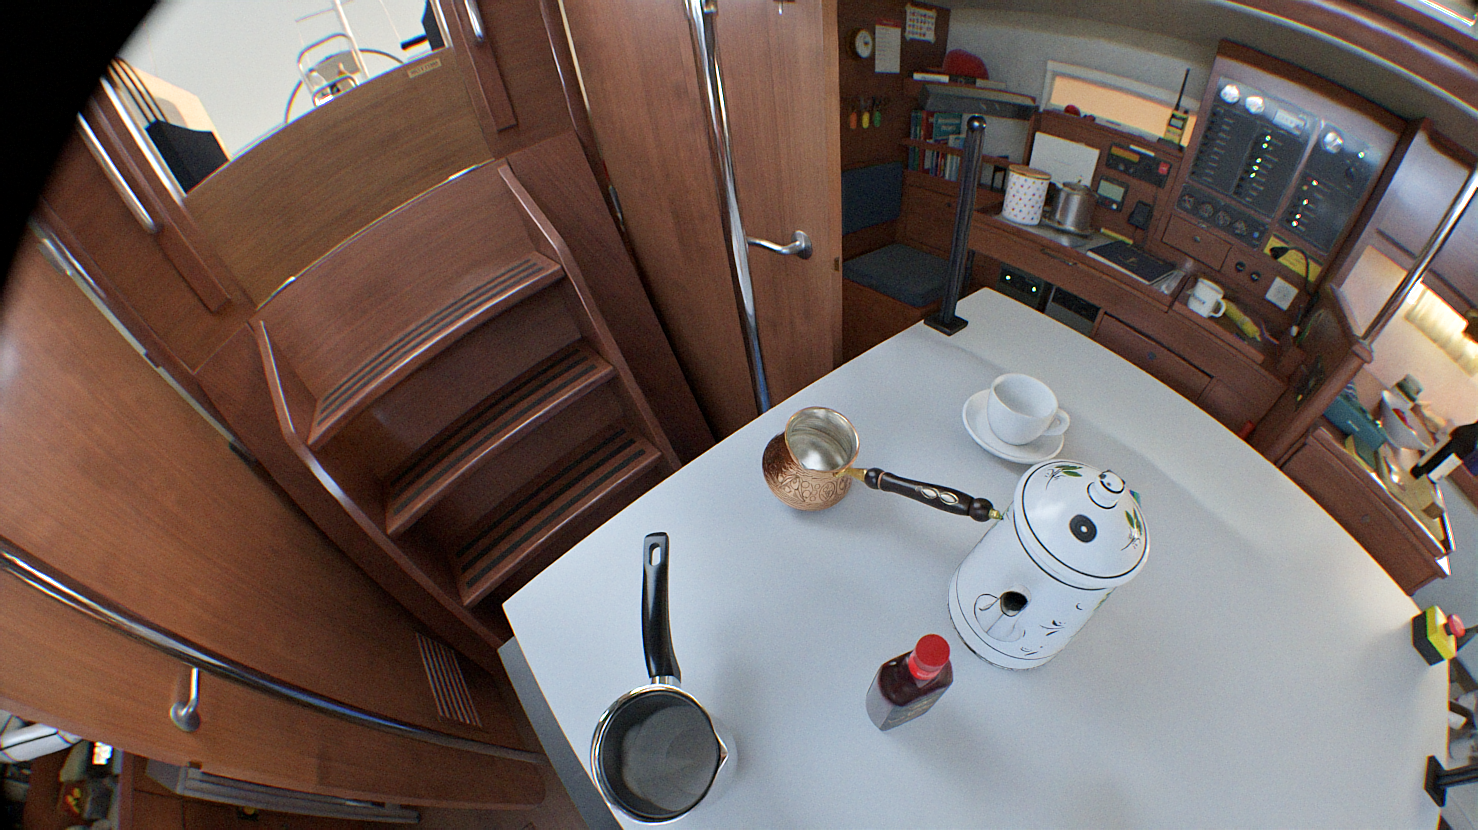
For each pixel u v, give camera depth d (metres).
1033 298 1.351
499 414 0.831
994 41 0.995
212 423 1.220
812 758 0.359
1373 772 0.255
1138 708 0.358
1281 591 0.405
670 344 1.263
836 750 0.362
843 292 1.733
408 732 0.553
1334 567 0.413
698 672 0.405
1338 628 0.364
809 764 0.357
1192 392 0.945
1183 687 0.362
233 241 0.309
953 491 0.367
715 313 0.929
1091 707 0.364
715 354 1.073
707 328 1.008
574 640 0.424
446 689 0.909
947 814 0.326
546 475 1.048
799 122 0.423
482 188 0.647
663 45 0.428
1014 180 1.012
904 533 0.479
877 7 0.860
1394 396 0.554
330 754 0.430
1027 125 1.189
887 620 0.426
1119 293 0.944
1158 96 0.768
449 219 0.635
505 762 0.946
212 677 0.268
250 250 0.350
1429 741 0.242
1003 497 0.501
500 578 0.895
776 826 0.328
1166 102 0.771
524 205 0.668
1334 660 0.343
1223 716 0.338
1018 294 1.386
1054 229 1.117
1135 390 0.613
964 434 0.558
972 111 0.390
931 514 0.491
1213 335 0.801
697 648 0.418
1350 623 0.364
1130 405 0.592
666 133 0.591
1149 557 0.447
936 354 0.657
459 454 0.775
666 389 1.210
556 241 0.685
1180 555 0.445
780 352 0.843
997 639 0.344
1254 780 0.295
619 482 1.020
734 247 0.520
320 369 0.570
